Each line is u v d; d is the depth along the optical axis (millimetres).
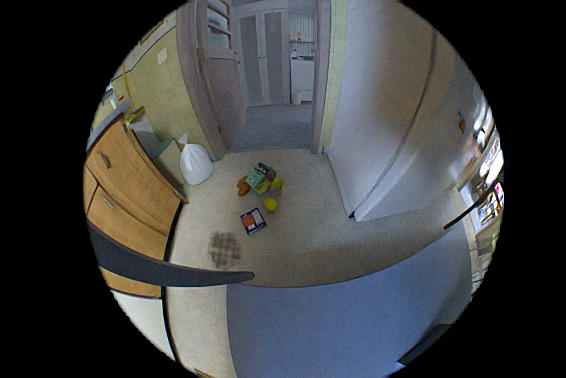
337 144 825
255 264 567
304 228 700
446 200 735
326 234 674
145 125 509
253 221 687
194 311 313
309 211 768
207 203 795
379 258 551
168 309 232
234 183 911
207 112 767
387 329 157
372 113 386
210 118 817
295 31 1312
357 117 508
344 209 770
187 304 328
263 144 1228
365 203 510
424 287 219
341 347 155
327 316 258
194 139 868
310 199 823
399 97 224
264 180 828
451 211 634
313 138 980
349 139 633
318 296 310
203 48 365
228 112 1091
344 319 240
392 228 658
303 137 1303
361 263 550
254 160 1073
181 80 425
